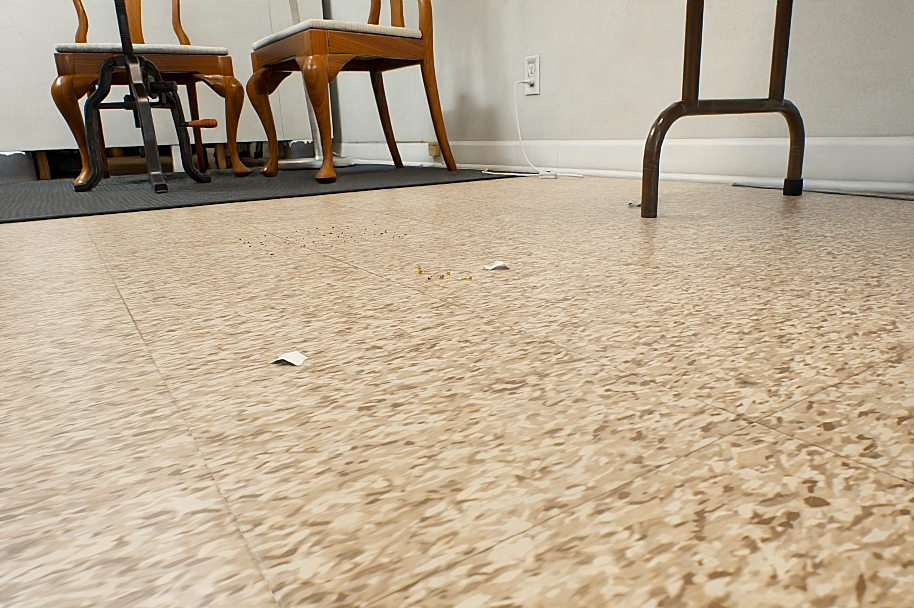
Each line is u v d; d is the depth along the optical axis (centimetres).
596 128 175.5
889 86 113.7
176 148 282.6
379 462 27.5
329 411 32.8
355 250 77.9
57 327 49.7
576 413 31.5
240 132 296.0
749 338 41.3
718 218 92.5
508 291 55.5
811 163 126.5
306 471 27.0
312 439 29.8
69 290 62.2
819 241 72.6
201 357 41.6
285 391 35.6
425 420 31.3
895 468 25.5
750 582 19.5
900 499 23.5
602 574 20.1
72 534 23.2
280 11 294.6
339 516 23.7
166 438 30.5
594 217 98.1
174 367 40.0
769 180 133.6
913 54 109.8
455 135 236.1
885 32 112.8
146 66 179.3
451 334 44.4
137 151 704.4
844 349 38.8
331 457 28.1
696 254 68.0
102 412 33.7
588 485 25.1
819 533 21.7
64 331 48.6
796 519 22.5
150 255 79.7
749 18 133.3
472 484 25.5
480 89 217.8
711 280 56.7
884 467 25.6
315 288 59.3
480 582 20.0
